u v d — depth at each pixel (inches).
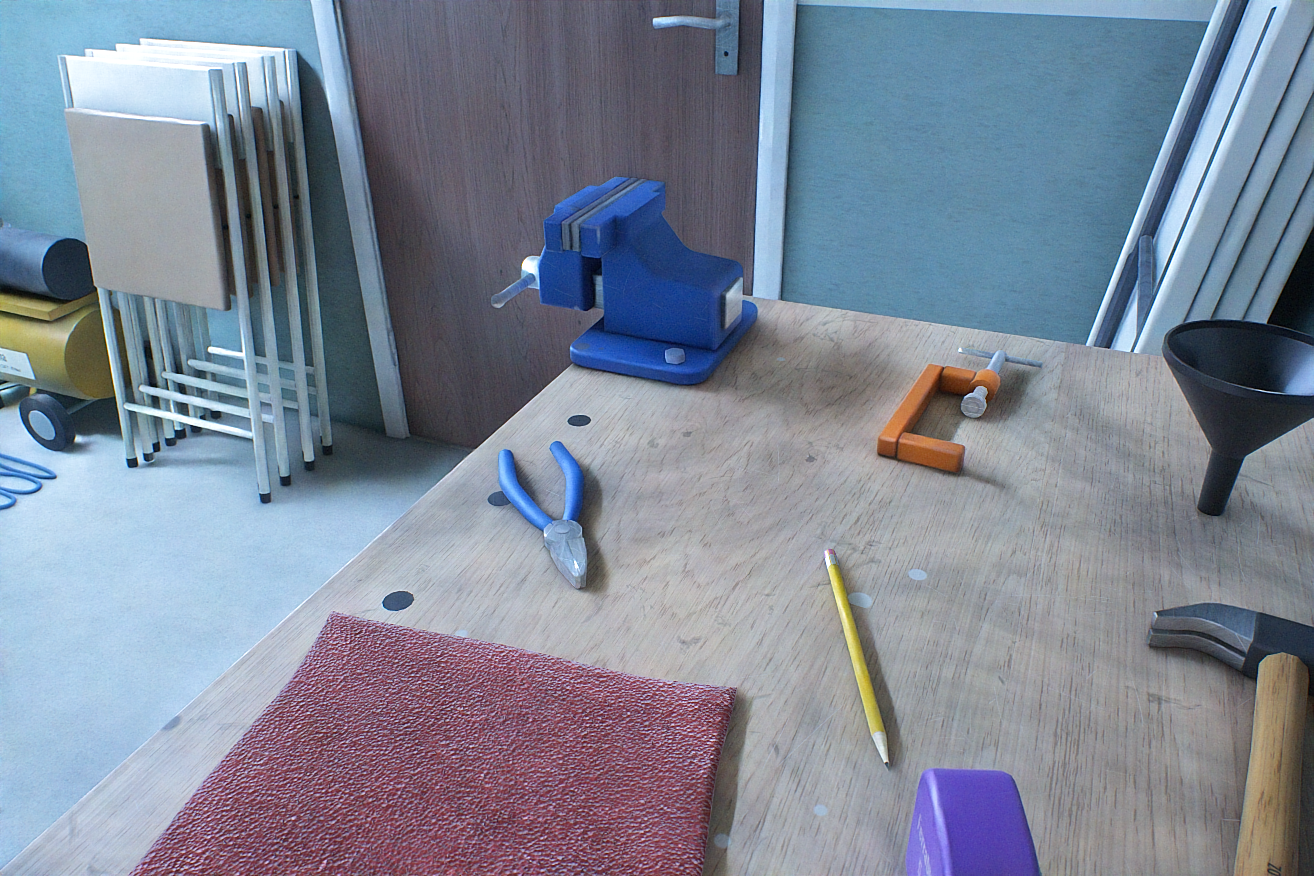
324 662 21.60
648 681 21.02
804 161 70.73
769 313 38.35
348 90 82.68
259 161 82.57
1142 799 18.54
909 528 26.05
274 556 82.78
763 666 21.67
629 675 21.18
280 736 19.79
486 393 92.90
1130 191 63.44
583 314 84.42
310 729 19.99
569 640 22.44
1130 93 60.87
